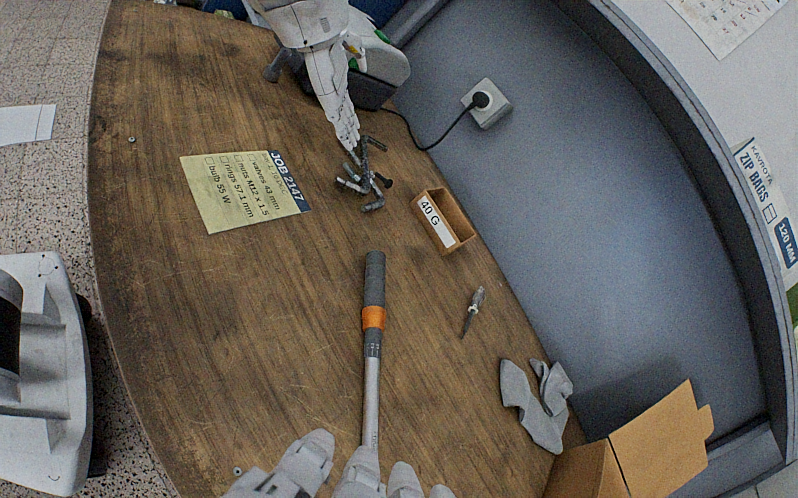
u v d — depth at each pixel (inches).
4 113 21.91
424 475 11.91
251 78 18.24
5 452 6.84
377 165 23.24
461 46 28.21
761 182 10.61
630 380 22.75
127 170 9.66
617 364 23.53
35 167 26.61
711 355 17.63
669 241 19.94
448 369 16.85
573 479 15.77
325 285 14.24
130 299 7.95
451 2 27.68
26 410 11.42
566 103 23.56
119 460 21.75
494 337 22.01
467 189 30.61
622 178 21.83
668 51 16.78
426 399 14.59
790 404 7.86
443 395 15.50
